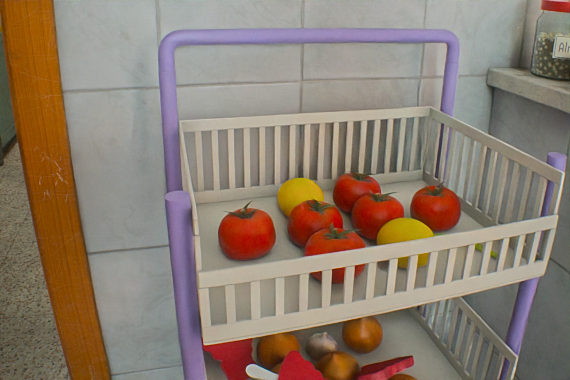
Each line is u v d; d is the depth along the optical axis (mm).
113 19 599
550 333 702
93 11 589
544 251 515
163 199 695
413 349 755
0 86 2349
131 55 620
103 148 646
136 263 713
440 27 746
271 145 721
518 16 784
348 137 717
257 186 698
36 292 1356
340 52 708
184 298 414
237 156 709
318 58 701
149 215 696
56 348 1143
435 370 709
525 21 793
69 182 632
